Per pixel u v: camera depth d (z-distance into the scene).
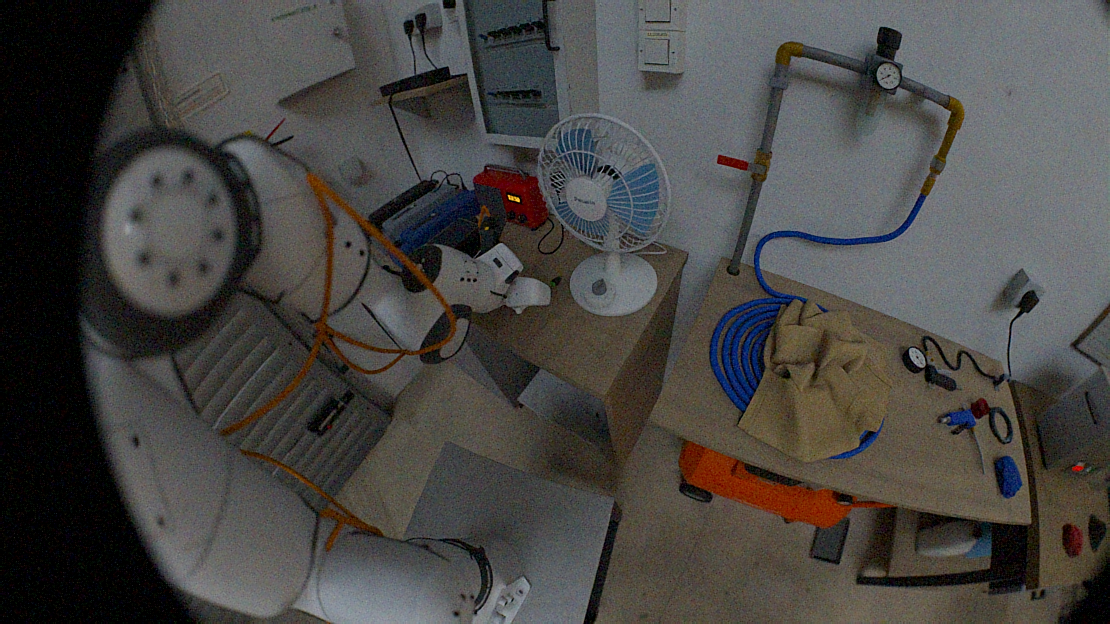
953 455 0.334
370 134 0.868
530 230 0.884
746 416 0.445
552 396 1.166
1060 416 0.239
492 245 0.522
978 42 0.197
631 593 0.784
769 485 0.762
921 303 0.537
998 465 0.272
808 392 0.451
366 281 0.323
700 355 0.552
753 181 0.551
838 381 0.440
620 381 0.616
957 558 0.496
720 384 0.500
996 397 0.388
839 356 0.464
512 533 0.423
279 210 0.120
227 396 0.444
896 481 0.335
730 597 0.747
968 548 0.411
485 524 0.428
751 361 0.530
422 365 1.482
